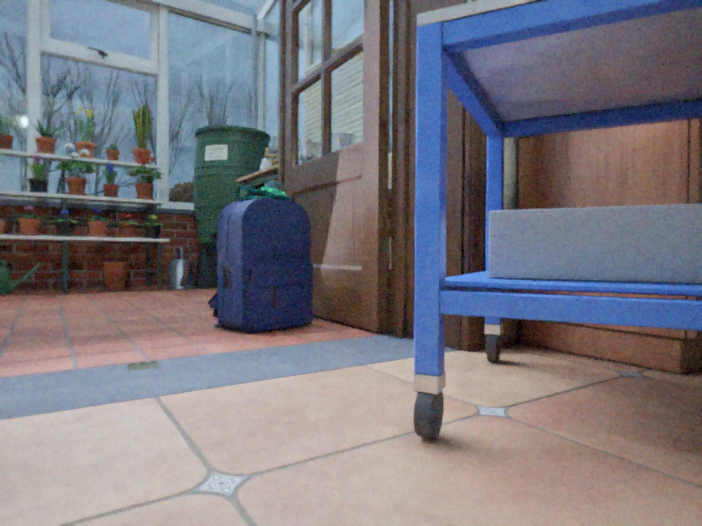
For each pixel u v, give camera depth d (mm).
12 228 3060
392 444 630
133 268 3463
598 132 1145
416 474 545
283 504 478
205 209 3292
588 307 549
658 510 471
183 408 770
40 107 3165
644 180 1058
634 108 972
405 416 739
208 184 3263
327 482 524
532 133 1071
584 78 822
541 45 694
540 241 659
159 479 528
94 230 2937
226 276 1514
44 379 940
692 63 755
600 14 541
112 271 3117
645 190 1056
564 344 1231
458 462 577
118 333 1482
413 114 1408
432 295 631
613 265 619
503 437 657
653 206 598
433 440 645
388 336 1457
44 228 3156
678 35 660
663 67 772
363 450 610
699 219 577
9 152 2909
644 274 604
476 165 1253
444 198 647
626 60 745
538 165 1285
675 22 623
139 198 3218
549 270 654
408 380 952
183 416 732
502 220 681
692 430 688
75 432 665
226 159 3247
